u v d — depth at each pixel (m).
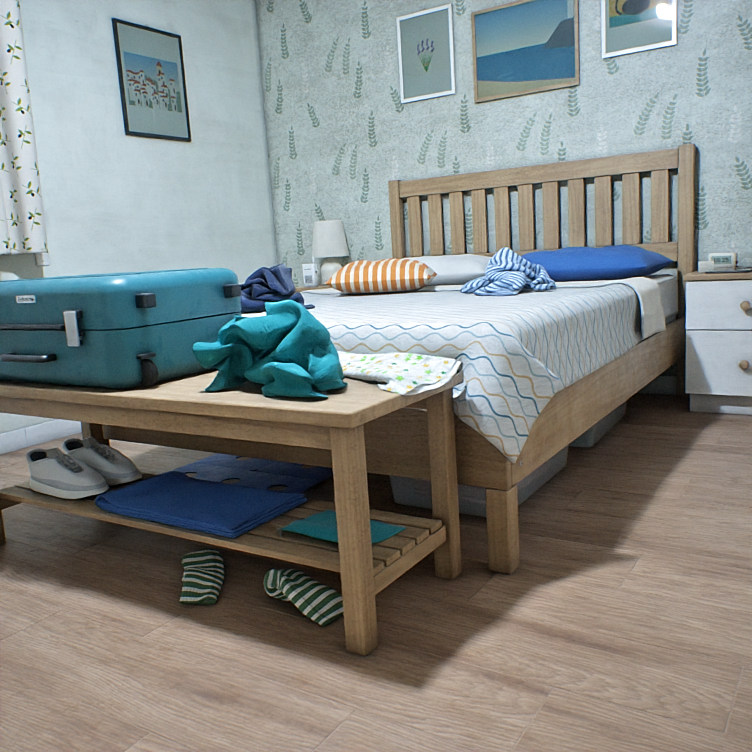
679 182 3.080
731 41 2.943
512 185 3.474
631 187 3.198
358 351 1.739
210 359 1.490
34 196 2.857
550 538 1.800
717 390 2.854
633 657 1.274
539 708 1.153
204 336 1.733
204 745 1.116
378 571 1.374
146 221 3.561
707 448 2.453
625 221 3.236
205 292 1.730
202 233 3.865
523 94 3.410
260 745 1.108
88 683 1.302
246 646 1.391
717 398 2.905
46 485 1.925
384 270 2.817
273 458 1.931
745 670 1.217
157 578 1.716
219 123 3.935
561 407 1.849
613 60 3.187
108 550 1.905
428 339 1.638
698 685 1.185
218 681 1.282
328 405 1.295
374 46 3.783
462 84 3.568
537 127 3.412
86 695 1.266
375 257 4.002
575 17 3.226
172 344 1.653
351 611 1.326
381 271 2.818
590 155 3.308
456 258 3.325
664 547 1.708
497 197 3.529
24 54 2.800
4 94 2.786
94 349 1.580
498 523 1.609
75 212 3.240
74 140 3.222
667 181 3.117
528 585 1.563
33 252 2.876
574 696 1.177
